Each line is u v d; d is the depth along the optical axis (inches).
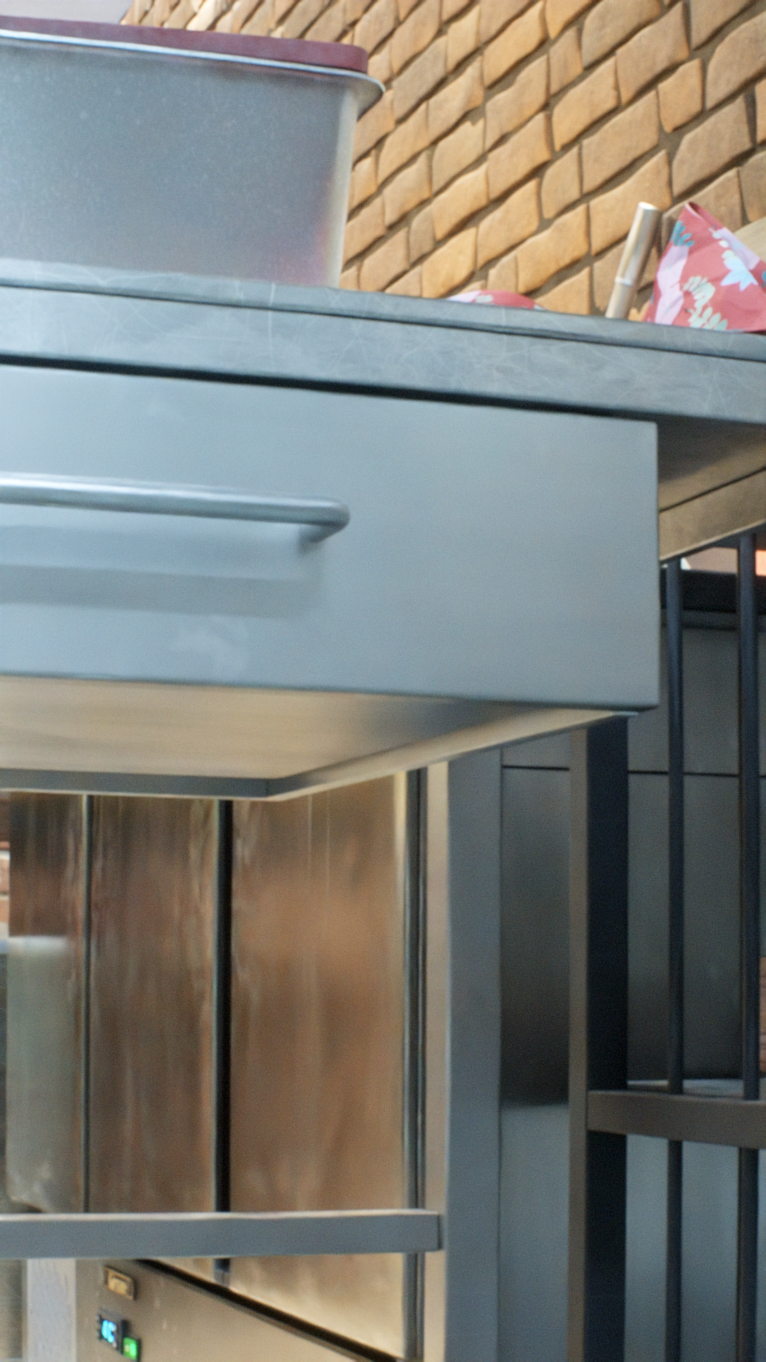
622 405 41.03
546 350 40.67
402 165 167.37
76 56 49.72
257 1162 79.32
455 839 62.22
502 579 40.02
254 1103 79.91
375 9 173.79
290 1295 75.54
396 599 39.37
